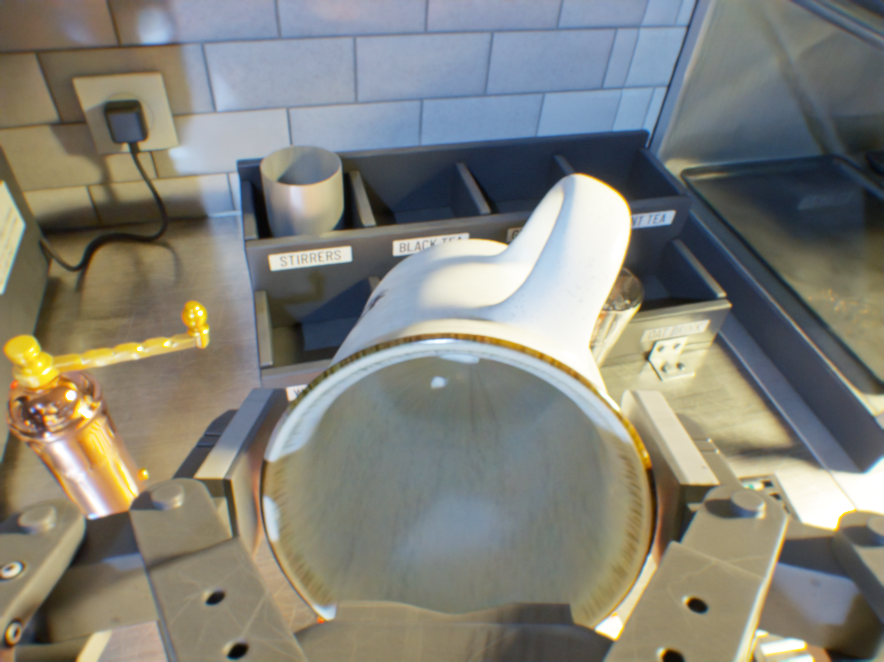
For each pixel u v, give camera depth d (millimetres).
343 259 566
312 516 131
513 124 767
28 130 624
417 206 675
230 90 648
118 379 564
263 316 542
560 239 119
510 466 188
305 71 655
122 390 556
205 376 574
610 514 124
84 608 95
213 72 632
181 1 577
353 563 137
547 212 156
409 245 574
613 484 121
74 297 635
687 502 105
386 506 163
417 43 665
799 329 597
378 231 558
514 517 164
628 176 722
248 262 541
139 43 595
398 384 208
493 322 120
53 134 631
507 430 207
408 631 76
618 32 718
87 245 695
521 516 163
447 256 175
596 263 118
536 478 174
